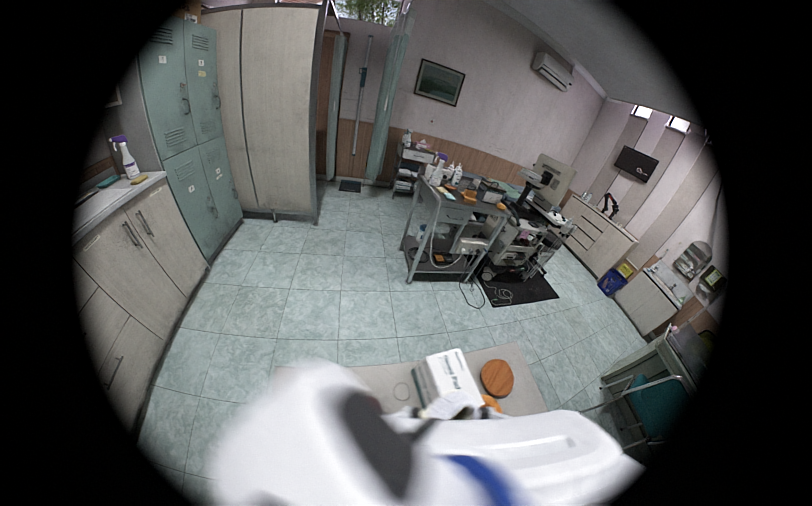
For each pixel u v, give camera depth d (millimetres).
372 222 2214
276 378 322
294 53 902
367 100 2189
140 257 530
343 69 1819
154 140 525
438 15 1509
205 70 680
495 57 1911
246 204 1598
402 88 2146
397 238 2082
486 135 2751
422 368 352
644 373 802
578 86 2142
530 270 1837
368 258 1739
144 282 551
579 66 1853
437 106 2370
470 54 1885
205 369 713
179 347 721
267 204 1656
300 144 1368
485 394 389
